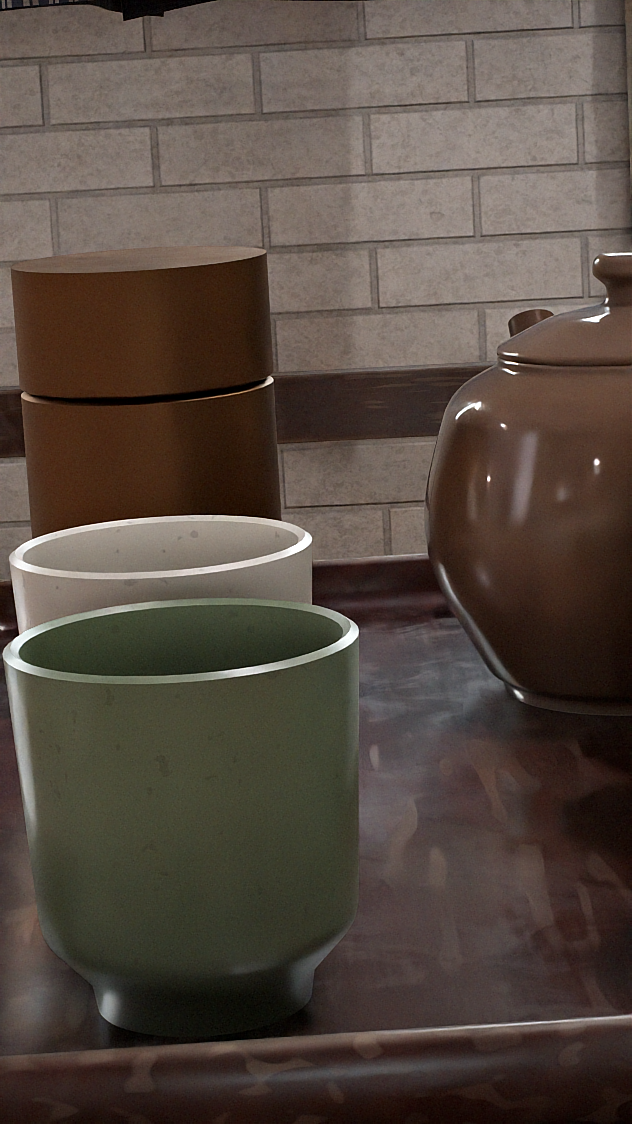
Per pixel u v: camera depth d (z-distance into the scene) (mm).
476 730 730
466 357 2822
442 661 808
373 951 565
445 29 2757
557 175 2783
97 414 759
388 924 581
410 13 2755
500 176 2784
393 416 2418
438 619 862
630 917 577
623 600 711
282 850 511
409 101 2772
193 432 761
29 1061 474
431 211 2793
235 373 766
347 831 526
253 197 2795
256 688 501
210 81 2774
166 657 562
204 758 501
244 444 772
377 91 2771
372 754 713
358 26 2759
